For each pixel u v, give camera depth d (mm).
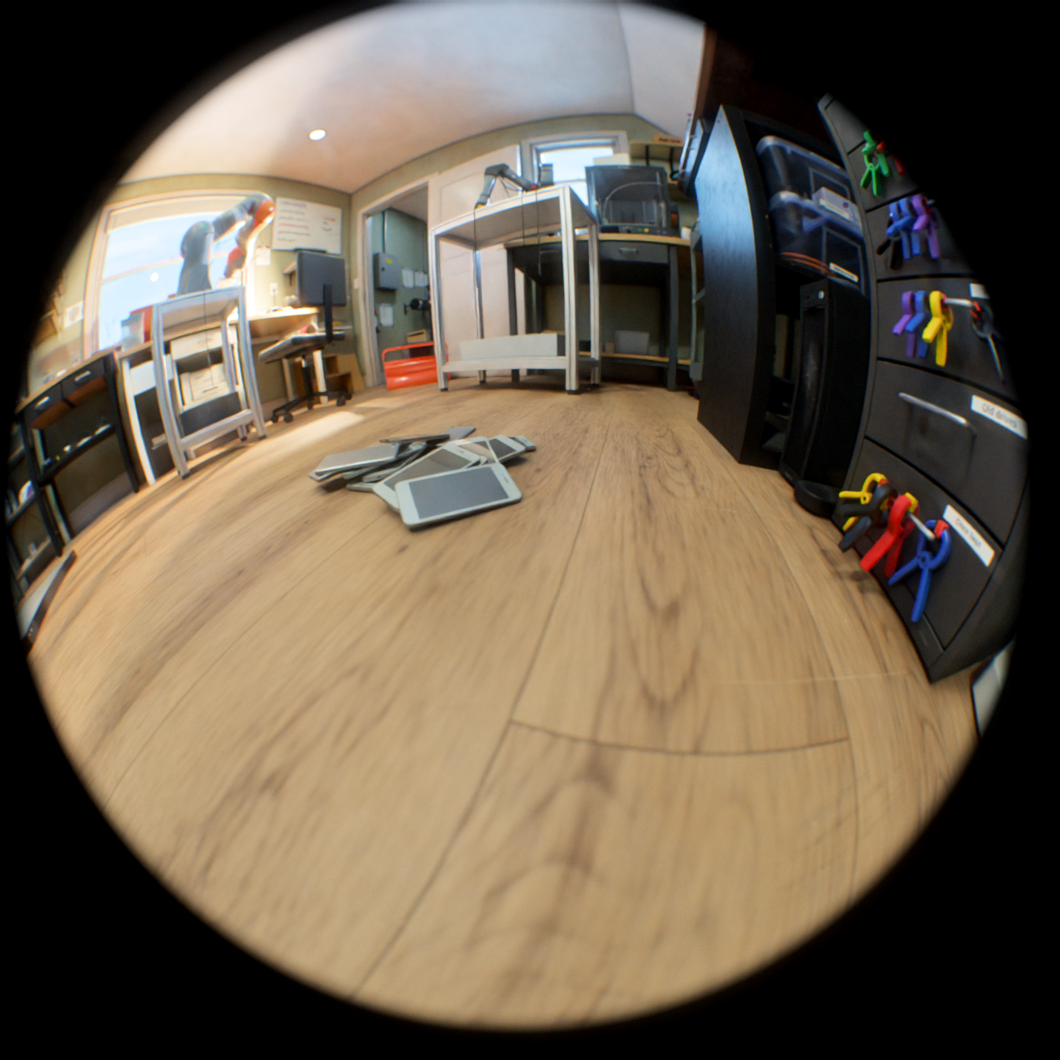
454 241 1122
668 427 654
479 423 707
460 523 305
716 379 563
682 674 143
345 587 220
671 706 127
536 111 838
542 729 125
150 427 706
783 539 243
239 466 623
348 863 50
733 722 107
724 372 505
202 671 117
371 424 834
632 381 1787
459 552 262
